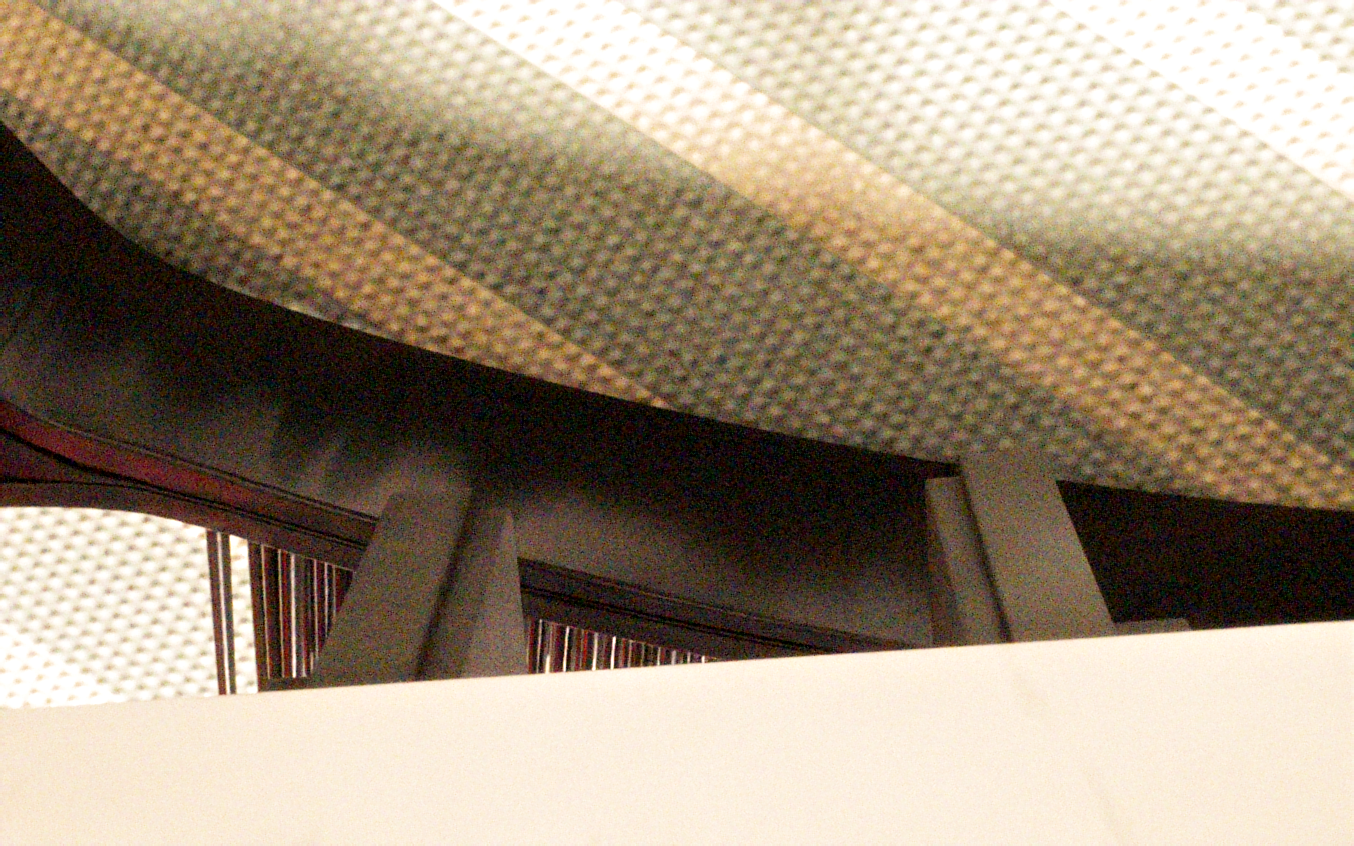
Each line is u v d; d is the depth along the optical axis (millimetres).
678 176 206
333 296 215
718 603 191
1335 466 205
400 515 167
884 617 192
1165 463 207
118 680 231
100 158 214
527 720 94
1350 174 197
